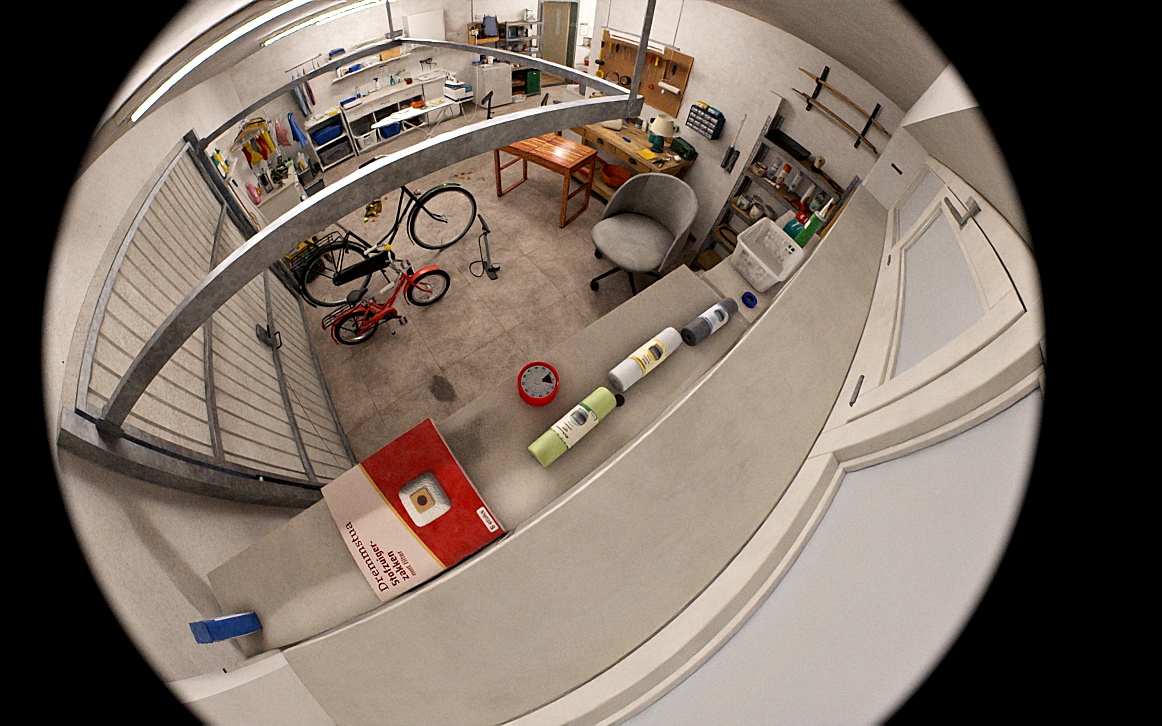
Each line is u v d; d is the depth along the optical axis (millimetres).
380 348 2527
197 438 677
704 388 382
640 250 2358
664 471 336
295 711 117
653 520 311
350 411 2274
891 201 754
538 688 218
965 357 113
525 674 227
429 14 2678
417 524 489
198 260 1023
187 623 204
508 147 2727
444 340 2582
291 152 3394
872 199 807
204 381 850
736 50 1418
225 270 372
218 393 931
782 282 896
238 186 1789
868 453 235
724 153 2245
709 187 2628
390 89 3466
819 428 358
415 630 243
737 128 1965
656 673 190
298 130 2672
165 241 706
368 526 478
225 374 1034
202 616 274
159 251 648
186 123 808
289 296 2472
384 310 2375
